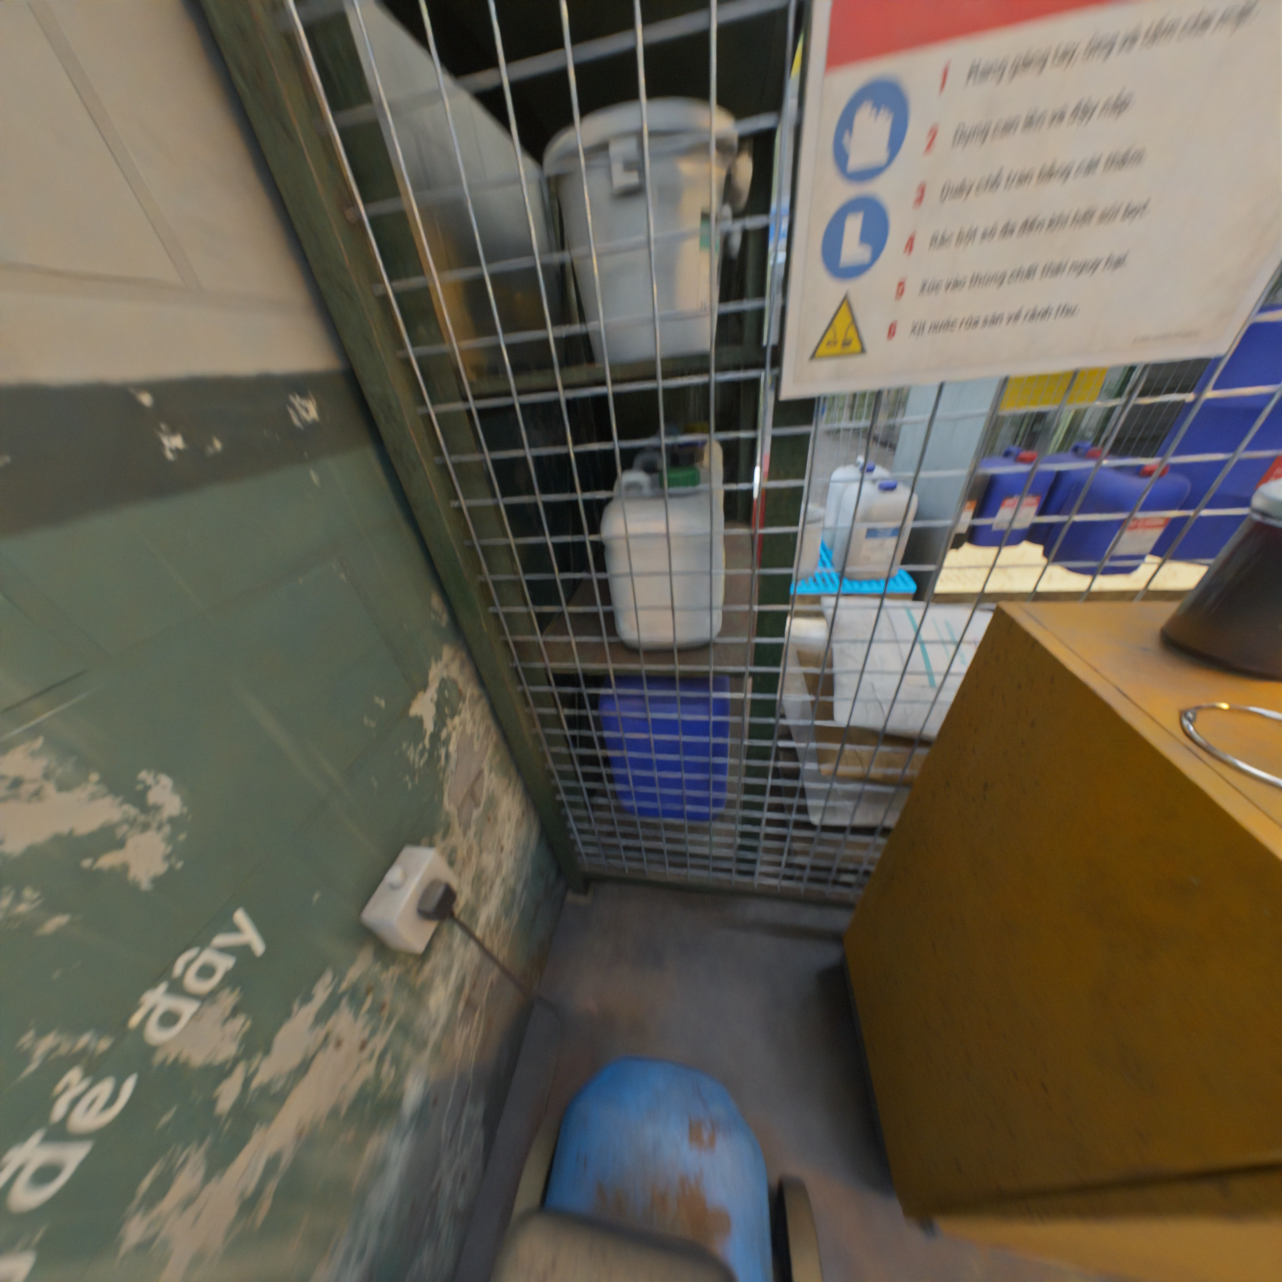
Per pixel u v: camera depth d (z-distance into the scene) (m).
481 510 0.529
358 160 0.356
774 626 0.560
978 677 0.429
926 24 0.244
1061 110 0.254
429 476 0.464
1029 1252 0.539
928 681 0.787
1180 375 2.397
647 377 1.124
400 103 0.313
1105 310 0.300
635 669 0.651
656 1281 0.293
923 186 0.280
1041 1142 0.339
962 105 0.258
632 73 0.562
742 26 0.504
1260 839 0.206
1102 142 0.258
